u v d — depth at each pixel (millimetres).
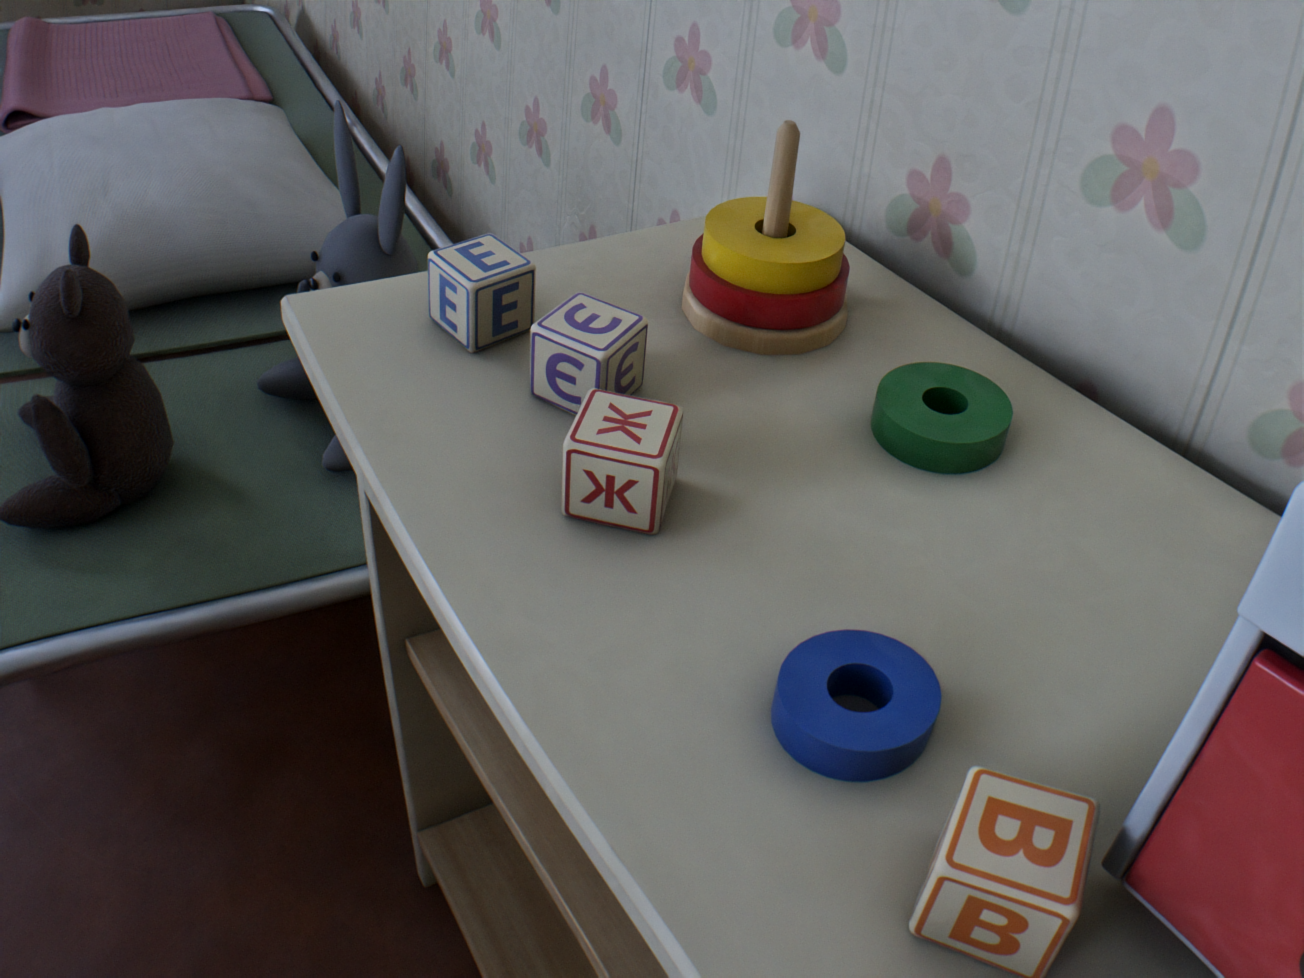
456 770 635
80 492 620
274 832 670
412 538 358
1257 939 188
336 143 809
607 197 944
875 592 364
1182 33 479
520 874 610
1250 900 190
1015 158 567
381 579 552
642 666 316
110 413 637
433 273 493
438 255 492
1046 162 550
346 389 438
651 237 623
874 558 383
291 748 754
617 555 369
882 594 363
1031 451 459
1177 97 483
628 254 599
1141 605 361
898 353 532
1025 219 563
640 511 378
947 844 221
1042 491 430
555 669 309
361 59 1571
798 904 231
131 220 897
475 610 329
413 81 1367
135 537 634
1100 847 252
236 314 941
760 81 748
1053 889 207
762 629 340
